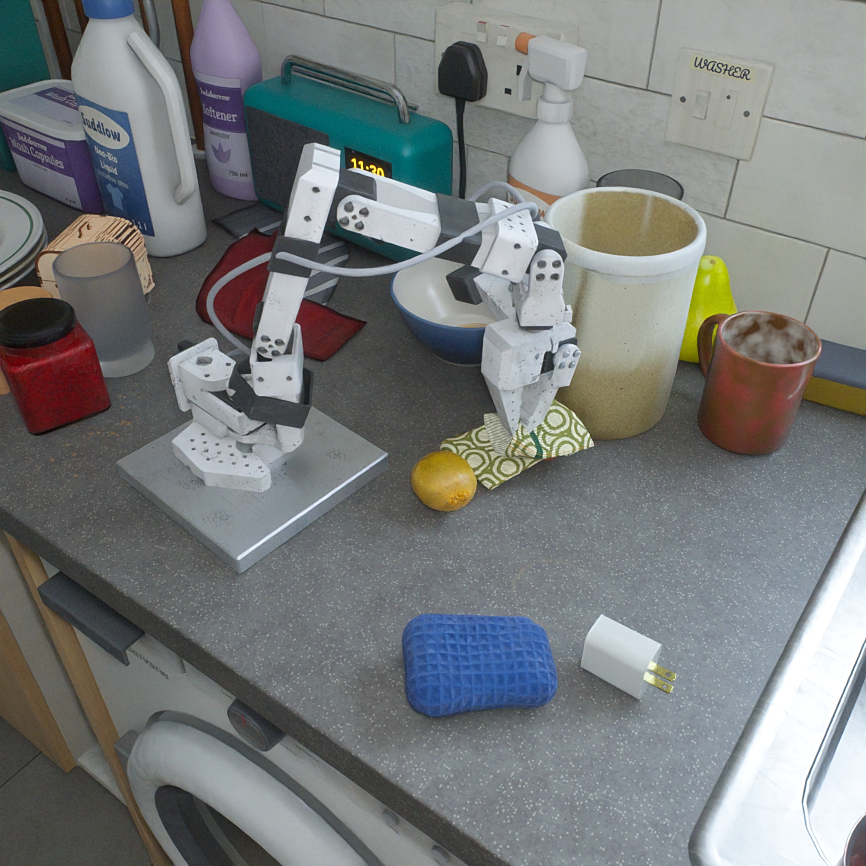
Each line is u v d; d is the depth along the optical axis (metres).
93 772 1.317
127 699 0.961
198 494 0.684
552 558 0.661
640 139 0.865
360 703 0.565
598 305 0.680
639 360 0.709
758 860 0.490
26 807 1.449
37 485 0.717
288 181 1.009
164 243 0.985
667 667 0.588
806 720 0.556
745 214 0.842
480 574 0.648
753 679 0.582
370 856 0.790
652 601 0.630
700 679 0.581
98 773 1.316
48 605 0.826
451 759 0.536
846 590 0.637
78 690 1.016
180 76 1.213
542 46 0.782
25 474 0.727
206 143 1.092
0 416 0.784
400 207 0.600
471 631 0.562
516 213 0.602
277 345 0.619
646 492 0.716
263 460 0.705
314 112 0.938
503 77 0.876
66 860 1.384
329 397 0.808
